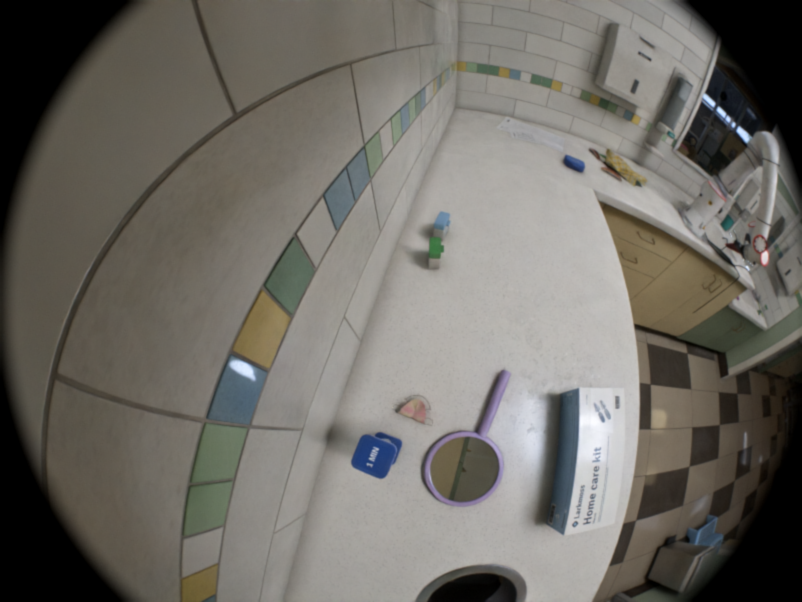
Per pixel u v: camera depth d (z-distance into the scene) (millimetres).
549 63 577
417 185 544
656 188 649
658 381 1012
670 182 712
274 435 183
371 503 271
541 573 181
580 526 180
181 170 68
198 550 69
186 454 87
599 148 780
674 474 668
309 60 109
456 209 535
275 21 64
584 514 188
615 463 215
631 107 546
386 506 268
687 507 478
